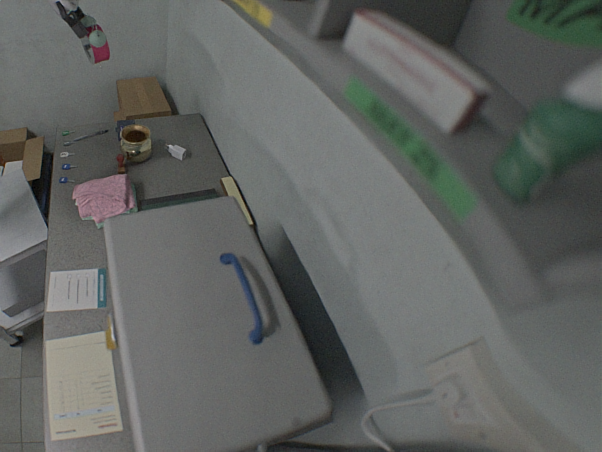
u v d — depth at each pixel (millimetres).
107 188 862
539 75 164
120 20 1592
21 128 1953
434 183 142
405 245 366
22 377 1260
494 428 182
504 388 189
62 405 538
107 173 991
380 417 388
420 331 334
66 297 700
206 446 304
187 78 1403
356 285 469
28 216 1009
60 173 989
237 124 904
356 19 204
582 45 140
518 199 109
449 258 296
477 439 194
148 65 1830
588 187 118
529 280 83
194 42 1216
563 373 164
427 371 281
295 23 259
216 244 502
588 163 135
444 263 303
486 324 230
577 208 107
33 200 1058
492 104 182
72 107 1952
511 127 161
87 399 549
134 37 1680
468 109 137
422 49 156
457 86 138
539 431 169
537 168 95
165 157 1047
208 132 1147
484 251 112
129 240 506
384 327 404
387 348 395
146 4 1552
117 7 1536
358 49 209
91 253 787
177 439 311
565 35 146
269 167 741
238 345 390
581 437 164
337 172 497
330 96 489
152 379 360
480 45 222
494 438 183
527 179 101
